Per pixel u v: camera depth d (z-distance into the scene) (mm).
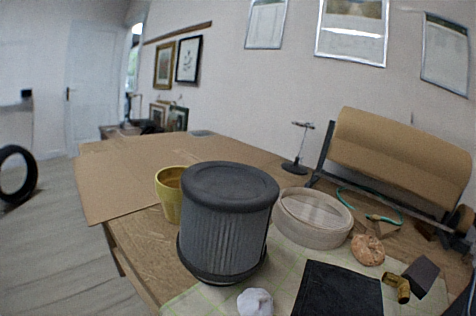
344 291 228
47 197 1285
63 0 1233
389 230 377
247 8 875
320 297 220
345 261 304
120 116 2709
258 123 983
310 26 697
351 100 668
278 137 922
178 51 1277
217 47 1068
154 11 1522
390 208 542
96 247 1043
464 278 173
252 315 173
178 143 839
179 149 764
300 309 201
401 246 341
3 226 695
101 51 2009
